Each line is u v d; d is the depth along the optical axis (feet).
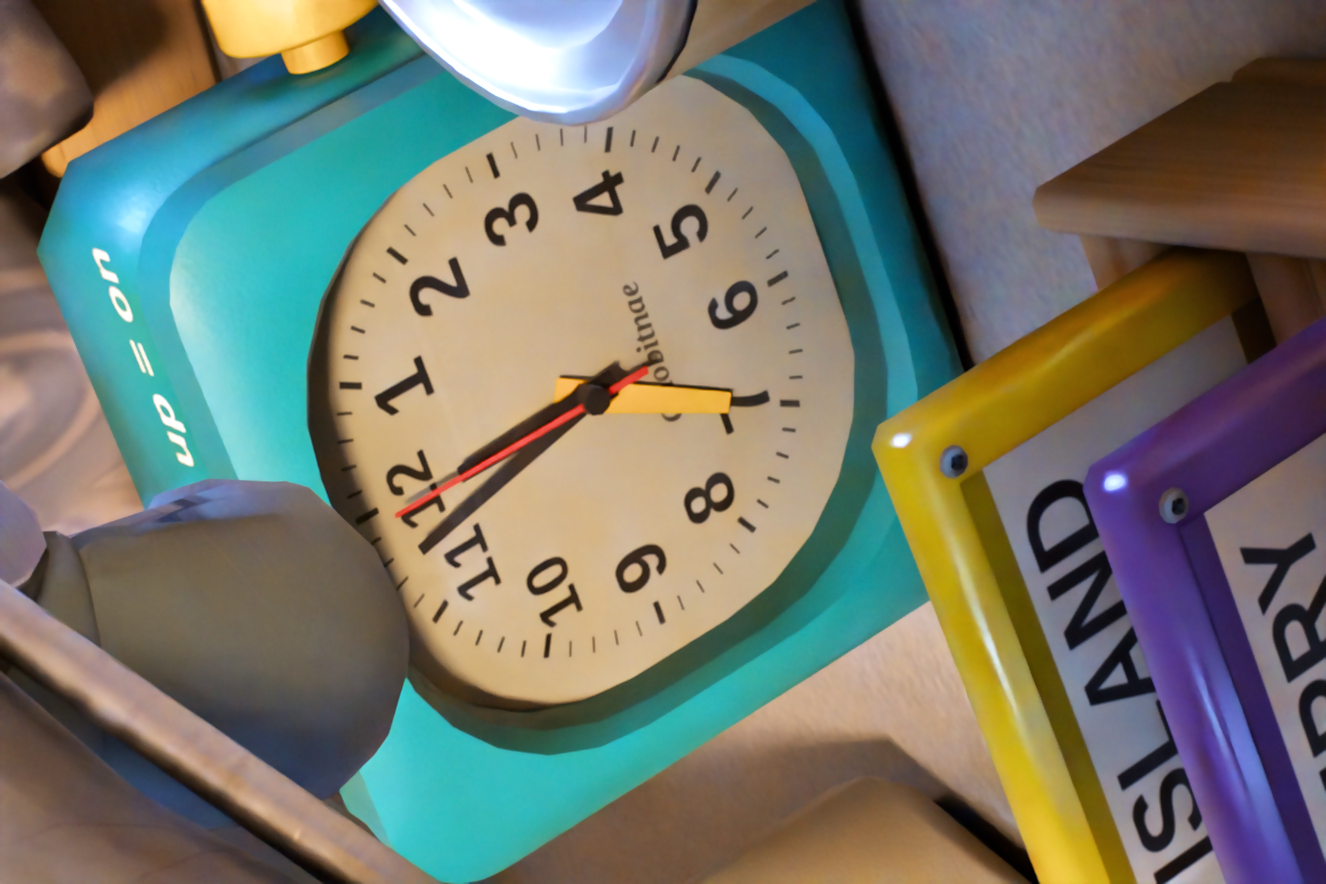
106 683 0.384
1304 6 1.289
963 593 1.192
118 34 2.090
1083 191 1.256
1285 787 1.113
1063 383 1.198
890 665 1.805
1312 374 1.106
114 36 2.089
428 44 1.317
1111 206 1.240
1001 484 1.189
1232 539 1.094
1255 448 1.097
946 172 1.543
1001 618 1.196
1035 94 1.459
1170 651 1.099
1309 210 1.156
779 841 1.763
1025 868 1.790
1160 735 1.230
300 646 0.576
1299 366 1.107
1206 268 1.223
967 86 1.497
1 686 0.388
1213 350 1.224
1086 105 1.433
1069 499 1.202
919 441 1.176
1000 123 1.490
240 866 0.372
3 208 2.046
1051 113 1.456
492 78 1.297
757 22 1.228
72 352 1.937
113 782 0.381
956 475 1.180
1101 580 1.211
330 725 0.582
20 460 1.938
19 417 1.918
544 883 2.358
